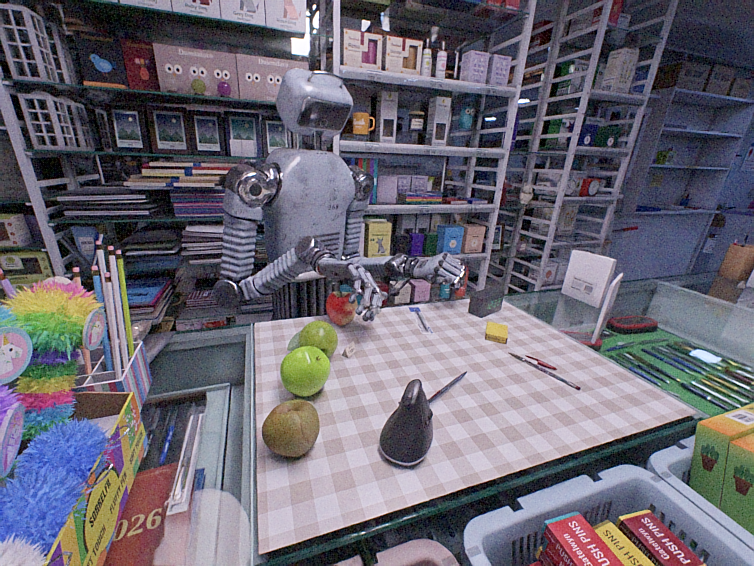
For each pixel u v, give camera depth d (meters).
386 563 0.344
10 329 0.284
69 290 0.370
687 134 3.067
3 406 0.225
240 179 0.815
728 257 1.252
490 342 0.739
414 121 1.615
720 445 0.458
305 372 0.506
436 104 1.645
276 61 1.292
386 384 0.587
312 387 0.518
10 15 0.998
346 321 0.773
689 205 3.523
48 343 0.351
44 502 0.266
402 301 1.841
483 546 0.373
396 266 1.011
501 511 0.400
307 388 0.515
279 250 0.979
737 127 3.128
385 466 0.429
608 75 1.802
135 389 0.495
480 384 0.596
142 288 1.468
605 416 0.531
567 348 0.726
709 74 2.749
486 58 1.497
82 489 0.295
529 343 0.740
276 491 0.392
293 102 0.802
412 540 0.366
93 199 1.211
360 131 1.544
